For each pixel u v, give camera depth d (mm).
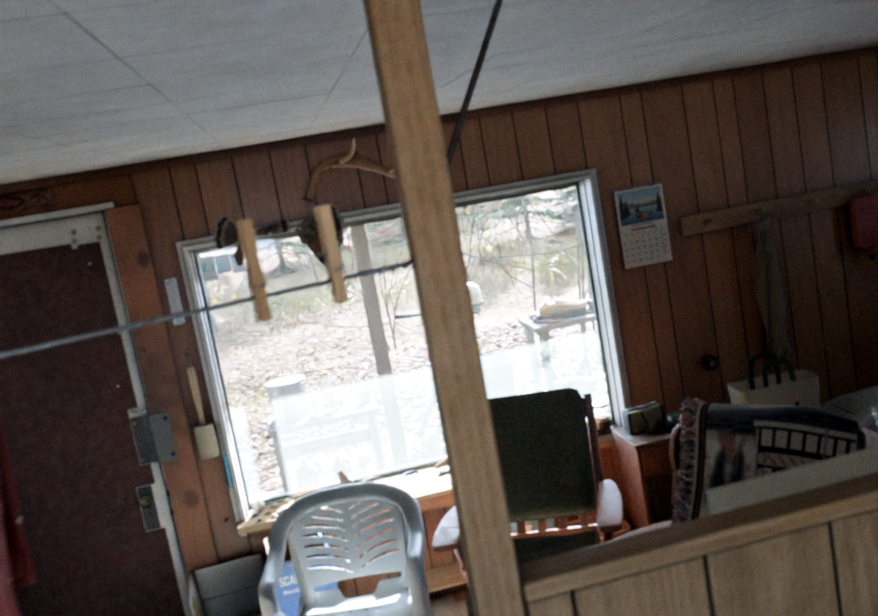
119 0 899
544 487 3833
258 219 4089
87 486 4046
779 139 4589
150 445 4077
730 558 944
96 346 3994
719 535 934
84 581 4084
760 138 4567
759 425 3207
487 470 878
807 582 967
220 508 4184
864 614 986
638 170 4447
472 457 873
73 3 879
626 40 2172
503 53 1990
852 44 4119
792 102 4584
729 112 4517
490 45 1802
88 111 1773
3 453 723
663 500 4518
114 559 4102
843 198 4676
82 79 1361
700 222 4522
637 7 1606
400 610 3477
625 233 4452
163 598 4166
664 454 4188
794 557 961
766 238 4492
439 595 4444
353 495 3630
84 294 3961
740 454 3227
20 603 4036
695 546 929
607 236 4448
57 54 1126
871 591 985
